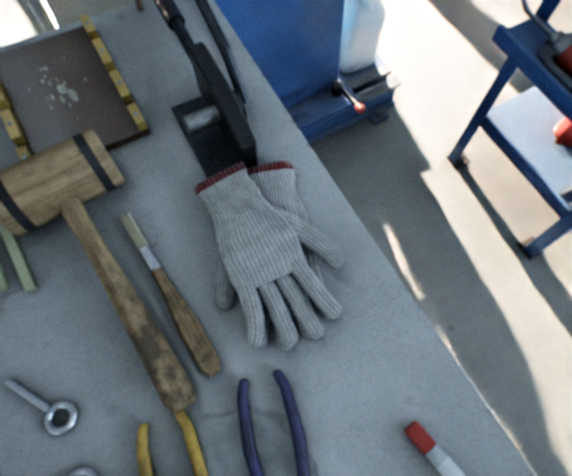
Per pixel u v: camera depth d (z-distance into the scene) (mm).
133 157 607
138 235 549
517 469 472
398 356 512
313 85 1438
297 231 532
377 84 1544
